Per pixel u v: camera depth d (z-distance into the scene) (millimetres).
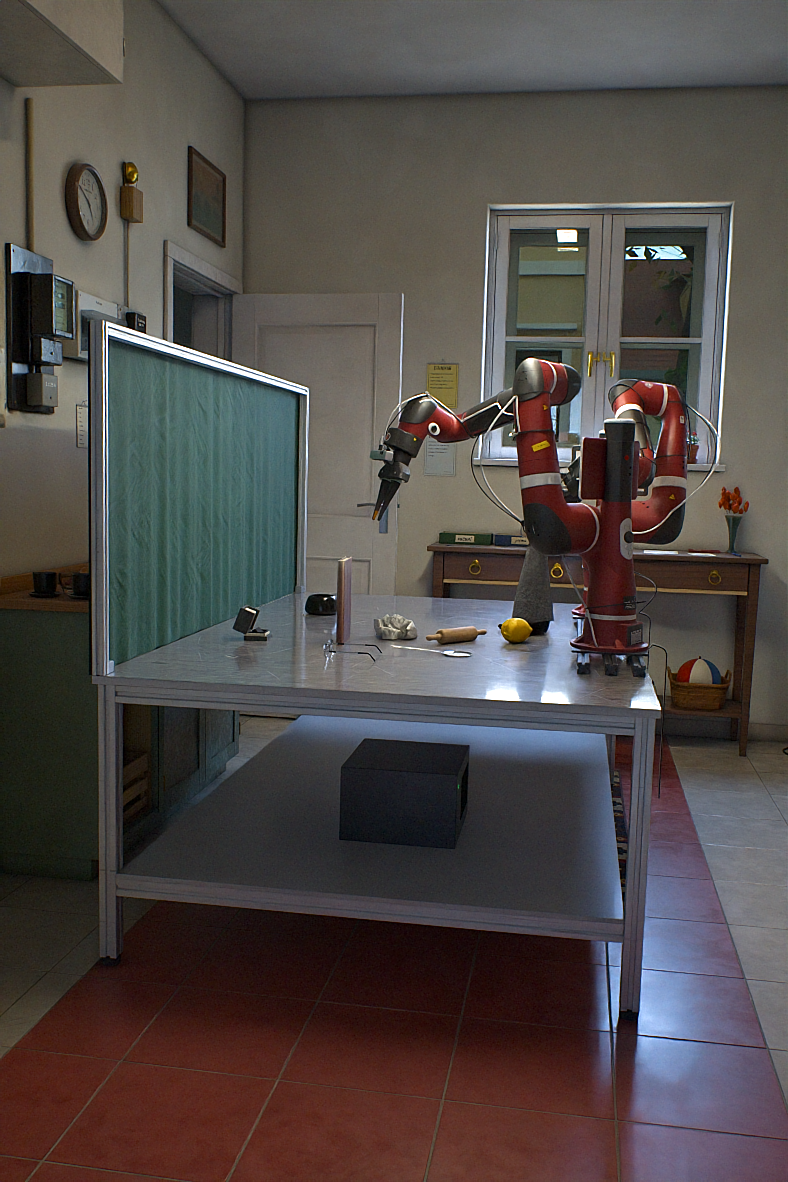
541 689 2502
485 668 2754
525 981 2588
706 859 3460
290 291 5208
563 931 2416
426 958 2698
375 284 5138
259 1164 1878
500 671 2718
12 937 2751
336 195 5123
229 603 3521
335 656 2872
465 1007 2454
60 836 3124
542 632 3416
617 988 2564
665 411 3463
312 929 2849
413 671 2685
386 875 2616
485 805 3191
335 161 5107
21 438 3236
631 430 2838
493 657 2923
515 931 2434
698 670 4834
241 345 5092
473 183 5014
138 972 2580
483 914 2442
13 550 3220
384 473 3117
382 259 5120
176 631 3067
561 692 2473
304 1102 2067
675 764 4604
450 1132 1985
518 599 3359
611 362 5056
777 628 5005
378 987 2539
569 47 4405
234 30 4324
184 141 4410
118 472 2634
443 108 5000
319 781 3391
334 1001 2466
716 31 4205
